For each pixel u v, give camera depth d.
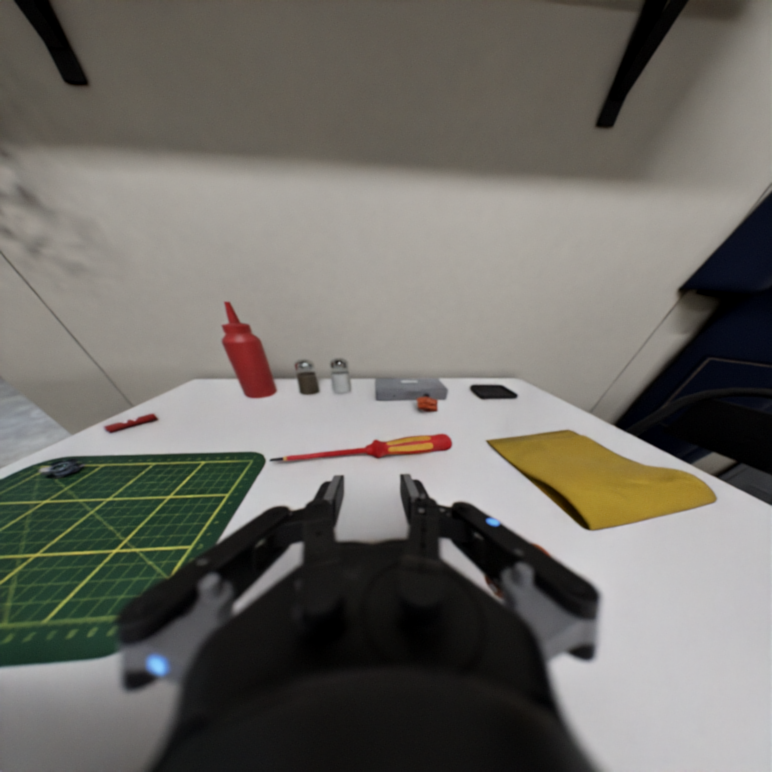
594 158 0.327
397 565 0.076
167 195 0.324
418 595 0.058
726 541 0.173
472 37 0.259
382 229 0.363
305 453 0.263
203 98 0.274
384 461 0.252
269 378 0.399
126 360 0.473
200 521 0.178
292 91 0.274
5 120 0.275
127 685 0.057
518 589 0.072
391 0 0.242
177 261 0.373
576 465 0.229
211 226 0.348
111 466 0.233
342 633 0.055
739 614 0.132
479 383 0.503
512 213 0.361
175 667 0.053
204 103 0.276
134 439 0.282
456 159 0.319
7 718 0.095
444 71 0.272
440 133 0.303
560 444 0.280
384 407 0.380
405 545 0.086
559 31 0.260
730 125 0.315
